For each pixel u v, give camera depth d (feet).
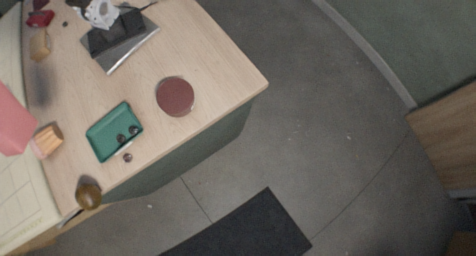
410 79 4.319
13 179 1.548
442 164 3.741
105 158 1.713
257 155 4.471
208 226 3.959
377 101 4.842
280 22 5.679
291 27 5.620
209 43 2.111
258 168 4.376
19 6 2.511
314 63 5.221
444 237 3.312
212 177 4.327
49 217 1.447
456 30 2.527
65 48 2.162
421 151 4.311
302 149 4.490
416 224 3.629
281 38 5.485
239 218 3.996
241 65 2.020
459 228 3.295
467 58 2.525
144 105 1.896
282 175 4.311
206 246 3.791
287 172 4.330
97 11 1.606
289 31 5.570
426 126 3.977
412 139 4.445
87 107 1.896
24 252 2.653
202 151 3.322
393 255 3.419
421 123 4.112
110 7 1.747
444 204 3.689
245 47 5.388
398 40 4.118
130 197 3.084
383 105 4.801
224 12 5.812
